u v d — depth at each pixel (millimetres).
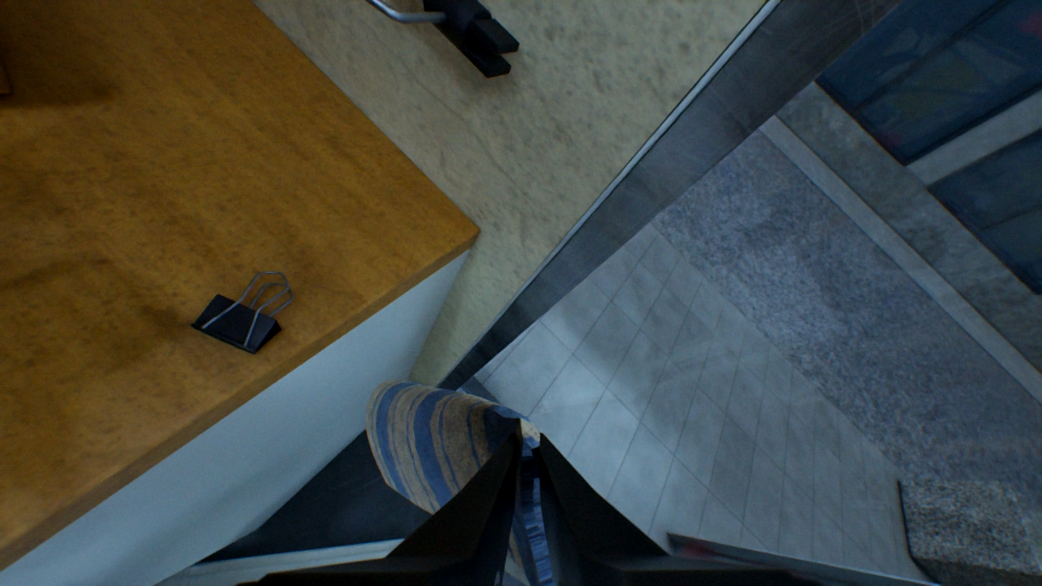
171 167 205
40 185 173
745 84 174
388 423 233
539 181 227
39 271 158
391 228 253
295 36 293
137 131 205
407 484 228
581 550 60
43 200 171
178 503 233
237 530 528
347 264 225
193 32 255
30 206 167
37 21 209
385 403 248
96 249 171
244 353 178
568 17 161
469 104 225
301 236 220
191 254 188
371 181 265
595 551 60
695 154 206
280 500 660
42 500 129
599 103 176
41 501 129
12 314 148
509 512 93
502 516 83
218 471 247
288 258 210
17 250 158
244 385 173
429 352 570
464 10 160
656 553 59
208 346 173
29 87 191
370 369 383
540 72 185
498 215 271
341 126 276
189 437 168
